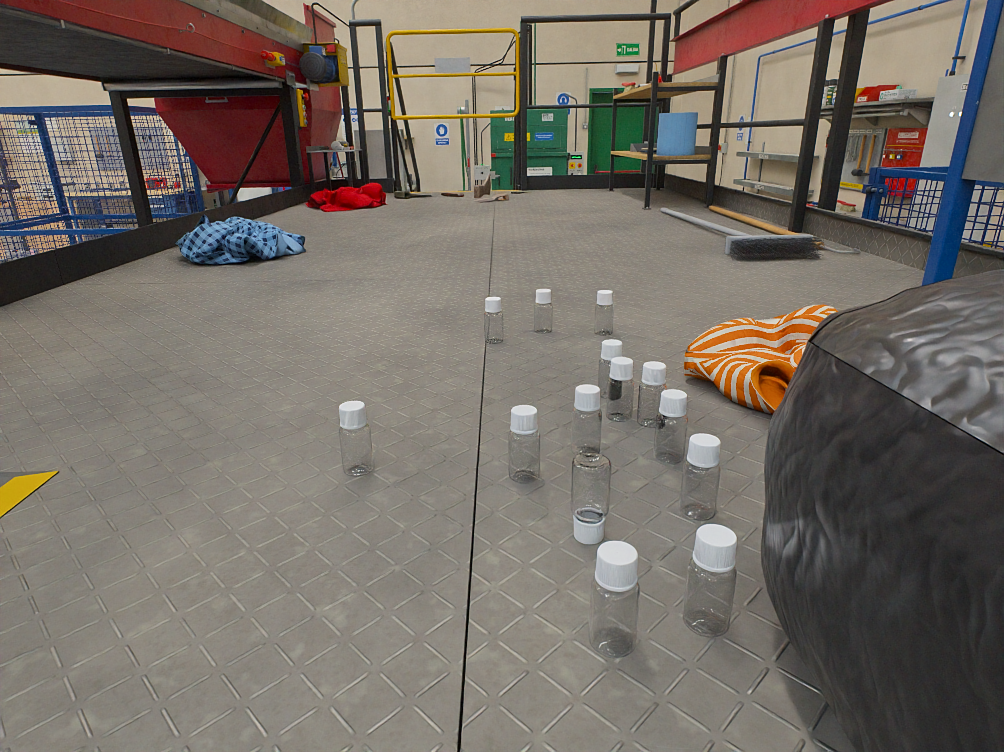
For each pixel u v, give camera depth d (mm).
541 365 1090
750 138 7092
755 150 7059
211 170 4617
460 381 1026
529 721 429
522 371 1064
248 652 492
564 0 8172
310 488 720
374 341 1235
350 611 532
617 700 444
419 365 1101
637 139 8933
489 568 582
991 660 243
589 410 755
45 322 1411
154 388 1021
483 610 530
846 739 412
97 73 3430
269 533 640
